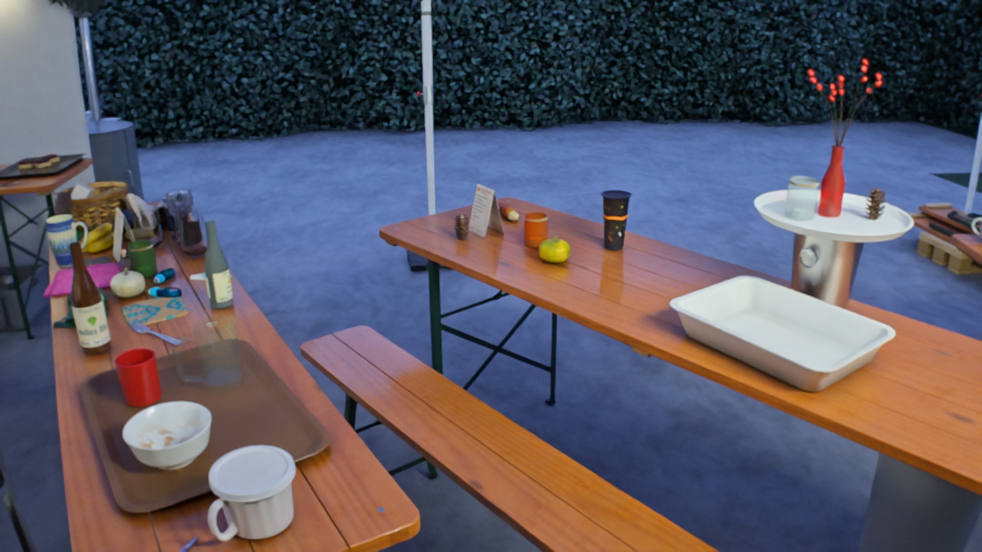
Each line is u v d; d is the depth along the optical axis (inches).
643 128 339.30
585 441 102.85
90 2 136.76
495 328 137.69
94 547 39.19
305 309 145.81
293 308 146.25
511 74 324.58
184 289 76.17
